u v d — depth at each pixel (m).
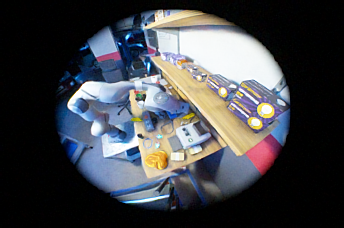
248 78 0.299
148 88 0.466
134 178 1.127
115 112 2.088
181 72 0.476
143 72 1.900
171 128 0.755
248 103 0.203
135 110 0.921
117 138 0.804
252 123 0.210
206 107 0.286
